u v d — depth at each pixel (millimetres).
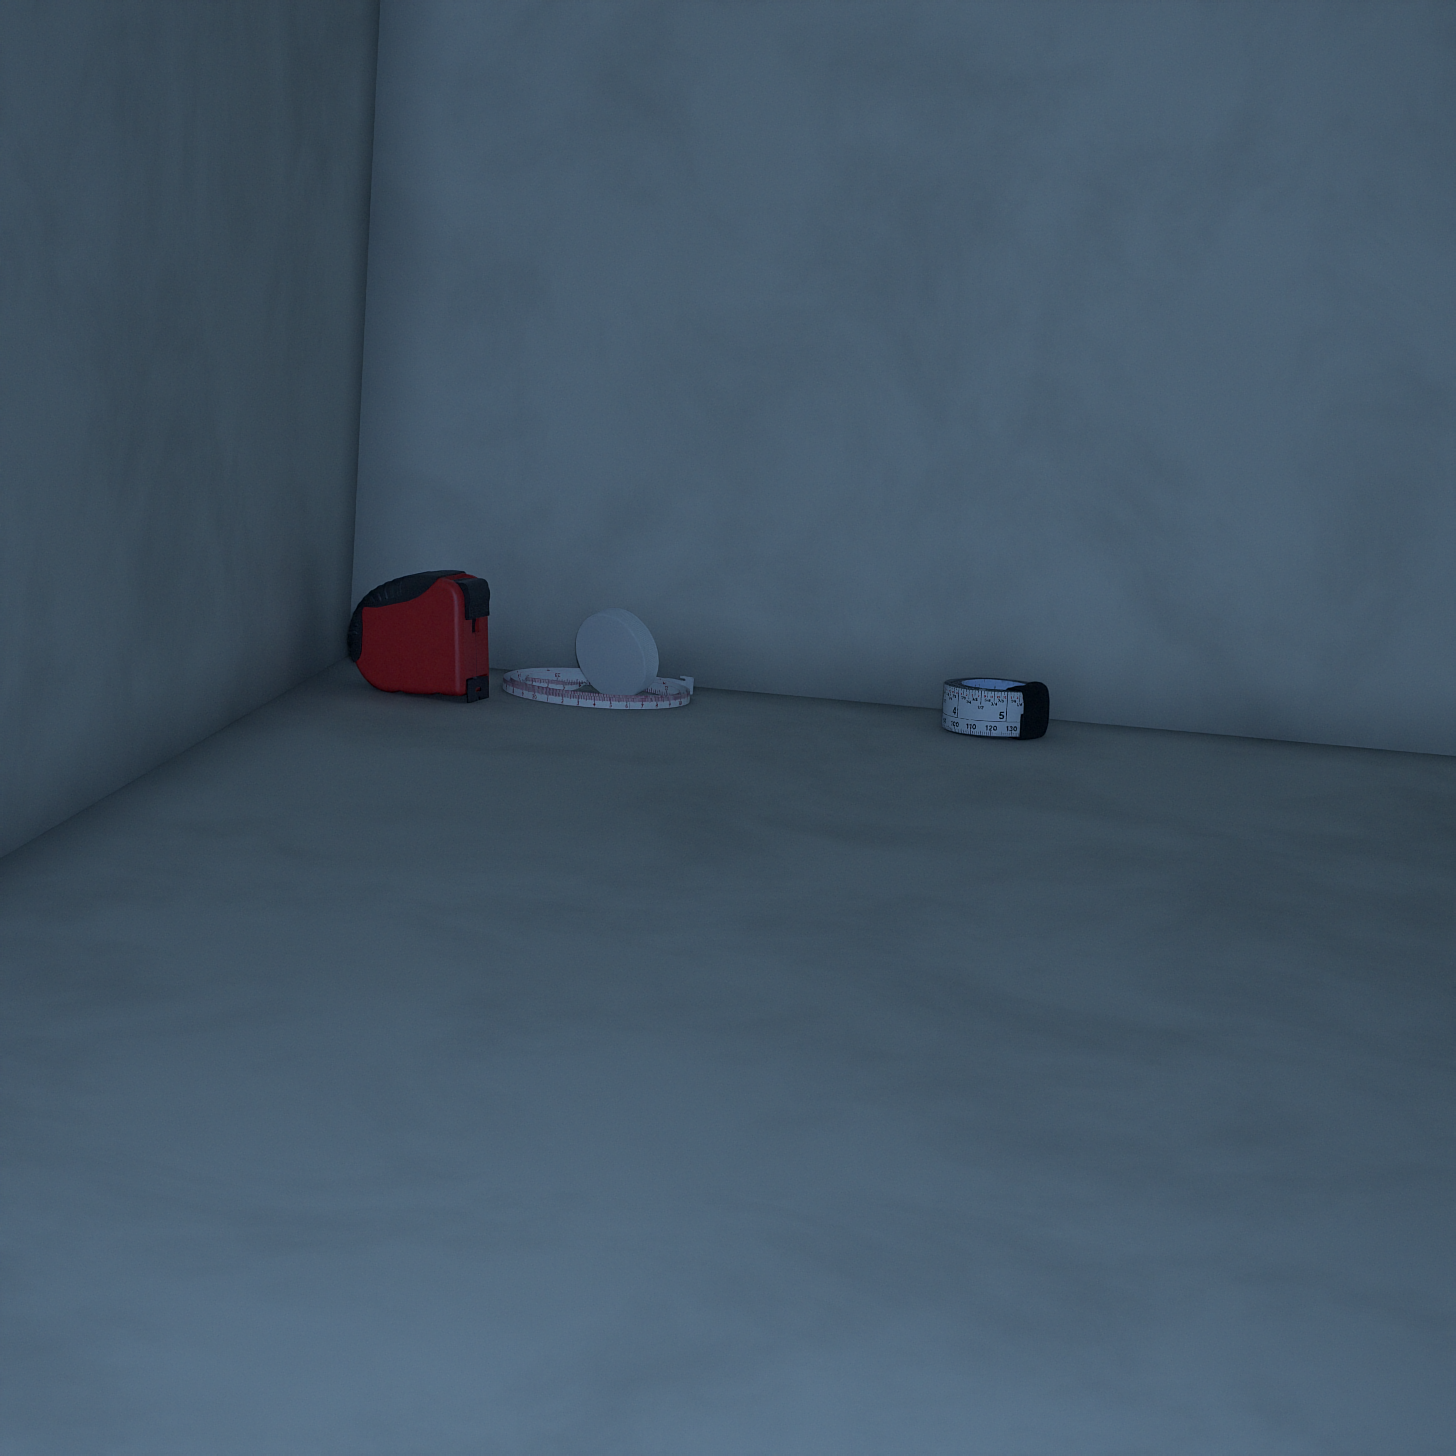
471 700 2098
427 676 2096
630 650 2121
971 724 2098
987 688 2143
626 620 2121
